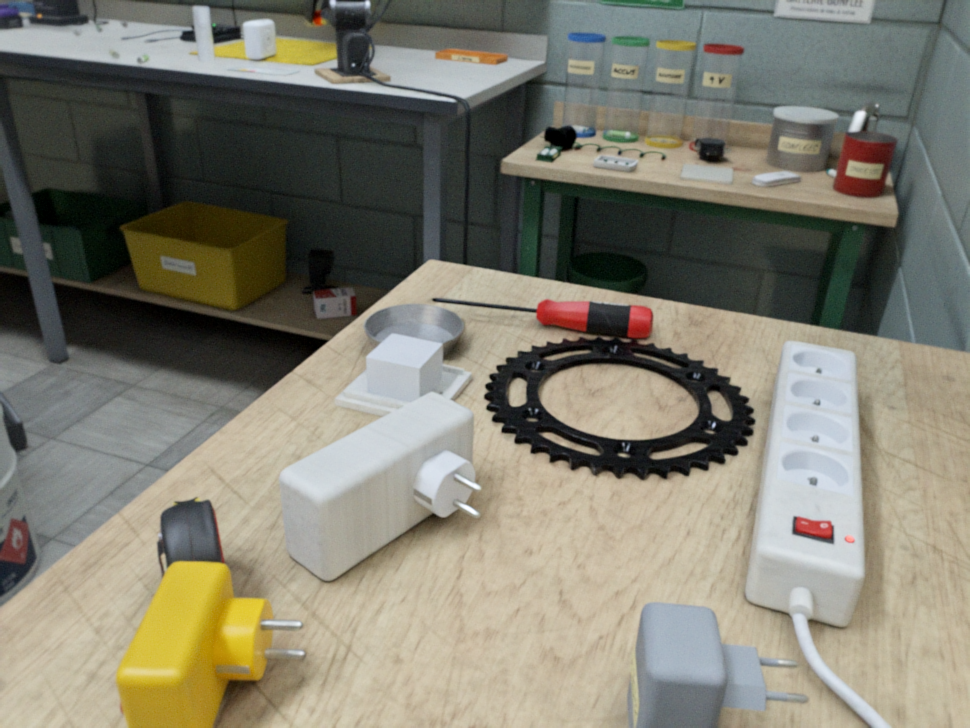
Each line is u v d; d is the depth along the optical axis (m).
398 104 1.716
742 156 2.012
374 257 2.643
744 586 0.478
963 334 1.072
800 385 0.614
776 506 0.477
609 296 0.838
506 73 1.982
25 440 2.096
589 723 0.393
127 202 2.751
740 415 0.632
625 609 0.459
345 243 2.658
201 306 2.446
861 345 0.761
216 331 2.723
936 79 1.747
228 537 0.499
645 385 0.680
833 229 1.747
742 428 0.616
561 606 0.459
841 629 0.452
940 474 0.584
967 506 0.553
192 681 0.349
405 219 2.545
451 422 0.507
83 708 0.390
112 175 2.868
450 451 0.512
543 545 0.503
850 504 0.481
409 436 0.490
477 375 0.685
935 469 0.590
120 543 0.491
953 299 1.169
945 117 1.539
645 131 2.161
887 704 0.409
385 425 0.500
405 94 1.712
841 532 0.459
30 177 3.004
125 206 2.761
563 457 0.580
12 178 2.226
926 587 0.483
